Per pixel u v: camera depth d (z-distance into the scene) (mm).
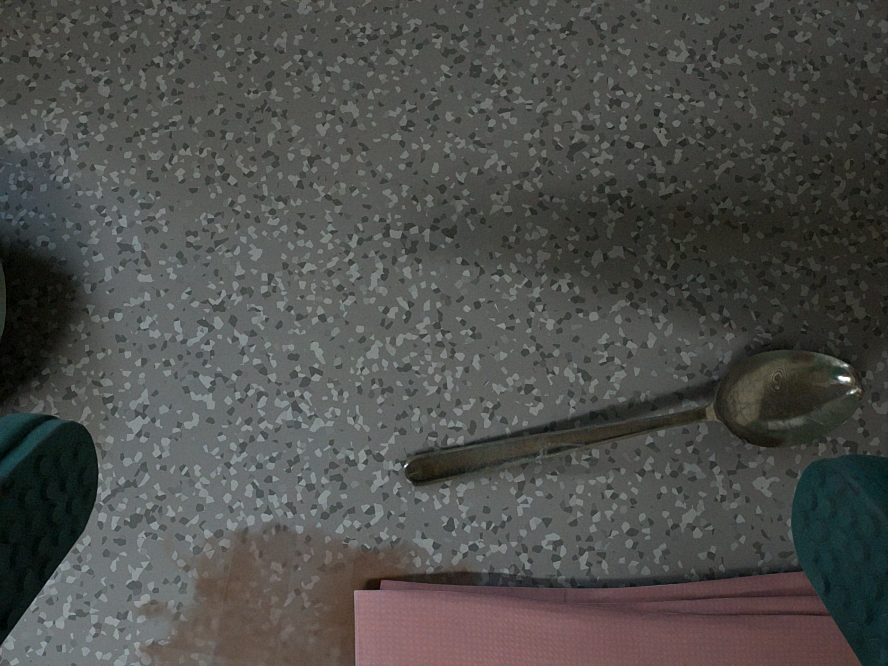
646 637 188
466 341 209
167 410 206
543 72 223
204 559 199
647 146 219
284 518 201
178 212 216
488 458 200
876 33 224
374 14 226
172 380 207
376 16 226
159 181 218
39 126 221
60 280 213
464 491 202
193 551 199
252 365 208
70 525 99
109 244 214
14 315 211
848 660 186
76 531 99
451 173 217
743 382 202
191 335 210
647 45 224
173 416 206
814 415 200
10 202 217
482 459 200
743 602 191
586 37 225
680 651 187
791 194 216
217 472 203
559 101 221
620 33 225
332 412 206
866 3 226
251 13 227
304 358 208
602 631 188
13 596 86
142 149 219
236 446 204
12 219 216
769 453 203
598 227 214
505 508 201
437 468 200
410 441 204
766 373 203
